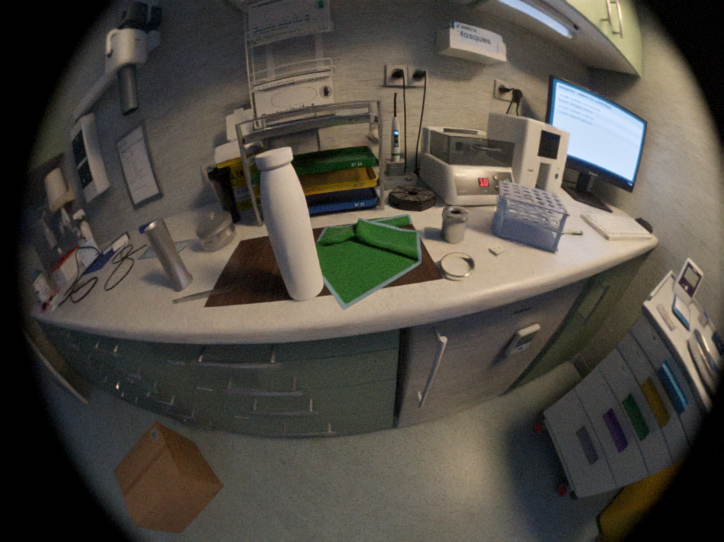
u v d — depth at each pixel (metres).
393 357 0.399
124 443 0.435
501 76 0.574
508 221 0.446
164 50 0.304
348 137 0.666
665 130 0.232
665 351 0.179
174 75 0.382
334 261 0.362
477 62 0.546
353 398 0.496
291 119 0.532
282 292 0.310
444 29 0.431
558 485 0.440
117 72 0.167
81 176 0.312
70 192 0.335
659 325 0.212
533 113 0.659
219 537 0.310
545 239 0.381
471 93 0.615
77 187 0.364
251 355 0.342
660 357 0.192
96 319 0.221
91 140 0.290
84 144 0.257
